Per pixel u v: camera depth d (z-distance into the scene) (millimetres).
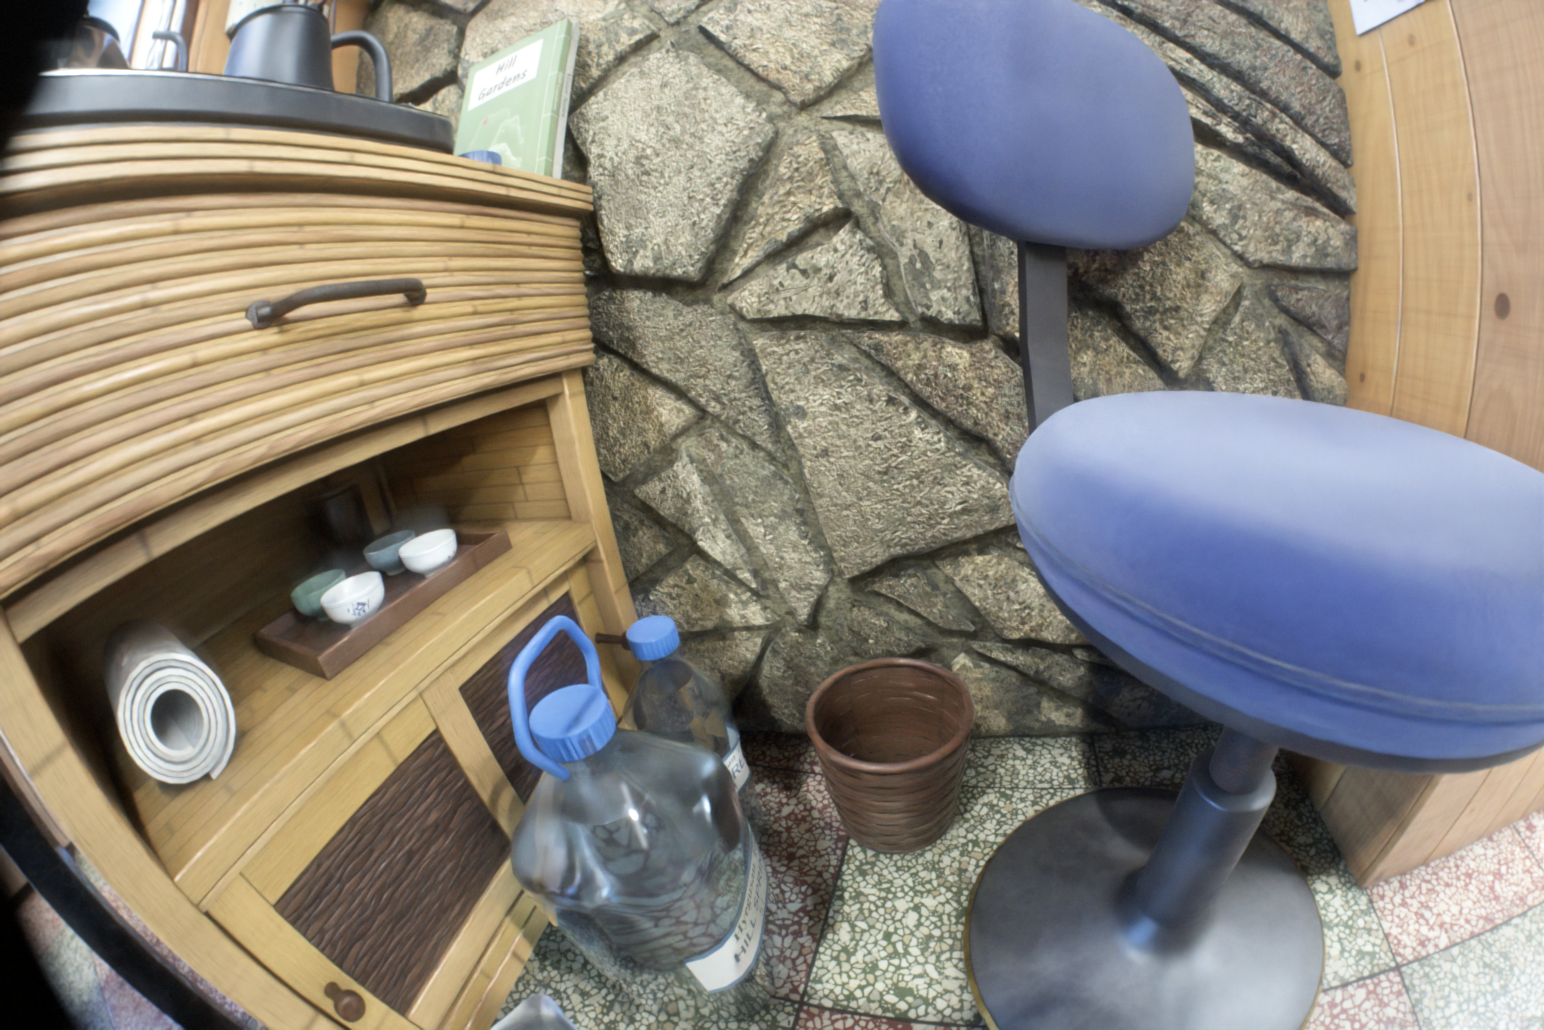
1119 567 164
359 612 310
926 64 234
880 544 572
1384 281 359
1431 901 293
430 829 289
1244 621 127
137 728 99
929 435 520
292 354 182
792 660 660
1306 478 158
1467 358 270
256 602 368
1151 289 442
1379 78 266
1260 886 378
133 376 84
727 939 304
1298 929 324
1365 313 399
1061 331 401
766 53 395
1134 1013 297
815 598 622
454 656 342
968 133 259
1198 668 142
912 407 523
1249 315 446
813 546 601
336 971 158
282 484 198
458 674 366
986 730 674
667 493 590
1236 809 279
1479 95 165
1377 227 348
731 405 541
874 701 618
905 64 234
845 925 445
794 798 611
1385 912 312
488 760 365
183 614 263
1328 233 390
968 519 550
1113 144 304
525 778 435
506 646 437
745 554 615
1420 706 91
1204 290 433
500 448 536
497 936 314
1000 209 296
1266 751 269
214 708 161
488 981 283
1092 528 178
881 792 463
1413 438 215
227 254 126
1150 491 166
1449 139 217
